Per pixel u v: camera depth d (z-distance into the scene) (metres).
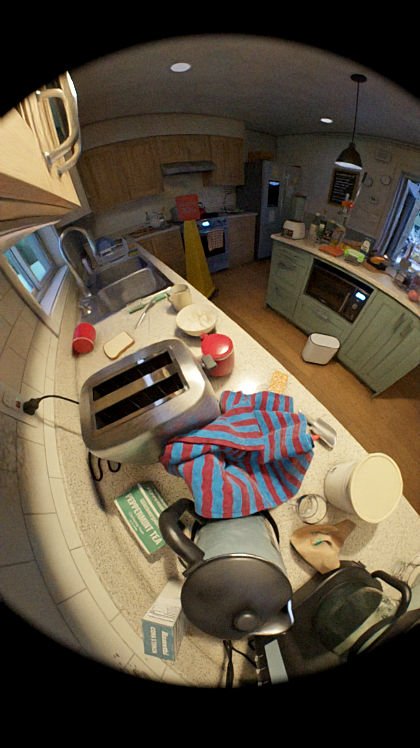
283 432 0.319
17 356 0.262
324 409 0.400
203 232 1.969
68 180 0.161
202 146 1.285
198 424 0.282
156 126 0.859
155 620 0.073
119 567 0.173
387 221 1.427
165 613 0.092
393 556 0.143
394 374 0.985
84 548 0.156
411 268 0.782
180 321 0.568
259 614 0.061
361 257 0.855
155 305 0.713
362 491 0.189
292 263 1.353
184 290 0.649
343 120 0.607
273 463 0.319
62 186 0.108
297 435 0.280
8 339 0.242
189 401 0.240
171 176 1.632
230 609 0.066
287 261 1.385
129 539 0.239
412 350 0.796
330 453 0.334
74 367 0.522
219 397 0.442
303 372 1.497
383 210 1.340
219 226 2.069
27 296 0.354
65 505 0.196
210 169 1.510
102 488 0.305
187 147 1.229
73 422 0.372
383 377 1.090
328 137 1.097
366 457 0.219
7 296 0.259
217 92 0.492
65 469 0.250
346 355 1.357
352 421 1.181
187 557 0.114
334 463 0.319
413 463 0.854
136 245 1.425
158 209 1.917
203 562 0.104
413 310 0.680
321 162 1.505
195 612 0.064
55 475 0.222
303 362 1.562
